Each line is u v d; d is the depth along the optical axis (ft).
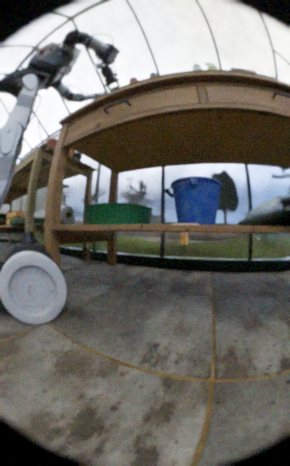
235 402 0.335
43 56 0.697
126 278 2.631
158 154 2.587
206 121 1.545
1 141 0.897
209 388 0.492
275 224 1.347
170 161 2.875
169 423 0.277
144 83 1.356
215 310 1.442
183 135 1.935
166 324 1.232
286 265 2.603
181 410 0.358
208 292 1.972
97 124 1.705
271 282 2.042
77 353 0.728
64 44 0.740
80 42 0.834
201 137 1.938
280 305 1.249
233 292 1.884
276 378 0.380
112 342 0.928
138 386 0.535
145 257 3.686
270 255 4.652
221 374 0.578
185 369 0.671
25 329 0.769
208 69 2.201
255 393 0.344
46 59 0.790
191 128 1.742
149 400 0.435
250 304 1.452
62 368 0.545
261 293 1.696
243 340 0.865
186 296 1.877
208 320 1.256
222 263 3.119
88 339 0.913
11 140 1.005
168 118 1.563
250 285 2.067
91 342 0.884
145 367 0.699
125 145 2.241
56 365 0.550
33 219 2.327
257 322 1.063
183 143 2.163
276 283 1.952
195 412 0.333
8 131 0.930
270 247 2.769
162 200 3.558
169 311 1.484
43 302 1.000
